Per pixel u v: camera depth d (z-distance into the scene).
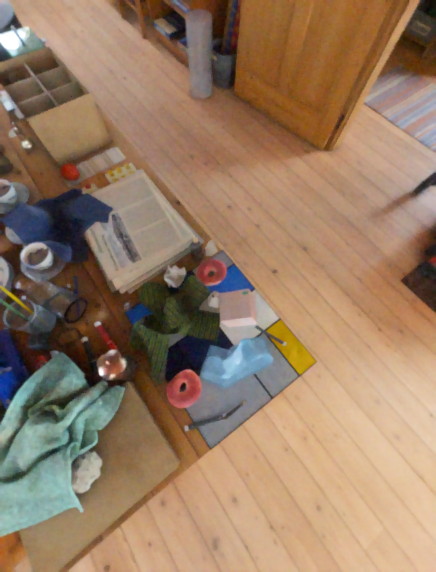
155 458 0.586
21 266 0.787
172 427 0.641
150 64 2.474
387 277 1.629
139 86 2.348
